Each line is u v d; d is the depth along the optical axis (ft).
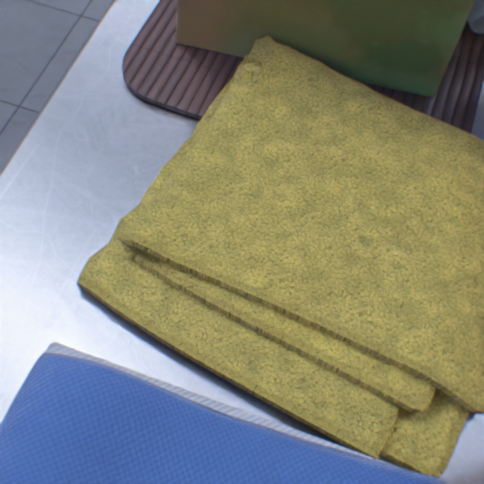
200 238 1.004
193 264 0.981
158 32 1.274
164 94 1.196
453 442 0.917
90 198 1.087
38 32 5.391
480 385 0.946
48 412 0.787
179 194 1.030
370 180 1.078
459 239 1.039
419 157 1.101
